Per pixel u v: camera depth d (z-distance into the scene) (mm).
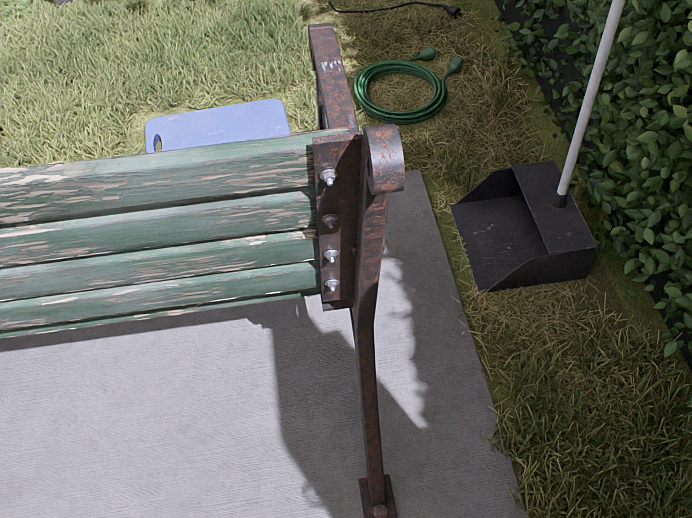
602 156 1507
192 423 1394
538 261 1524
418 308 1555
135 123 2009
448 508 1270
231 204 755
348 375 1452
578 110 1786
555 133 1920
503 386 1434
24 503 1301
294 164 694
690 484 1292
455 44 2184
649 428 1329
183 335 1529
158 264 845
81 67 2141
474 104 1986
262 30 2291
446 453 1337
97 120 1966
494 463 1322
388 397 1417
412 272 1621
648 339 1442
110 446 1368
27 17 2313
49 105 2006
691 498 1250
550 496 1256
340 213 782
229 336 1523
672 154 1217
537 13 1883
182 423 1394
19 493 1313
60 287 863
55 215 714
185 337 1525
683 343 1342
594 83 1333
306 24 2301
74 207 705
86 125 2011
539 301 1566
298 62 2154
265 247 848
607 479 1281
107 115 1975
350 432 1371
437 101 1994
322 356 1484
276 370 1465
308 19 2314
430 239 1683
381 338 1508
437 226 1710
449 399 1410
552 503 1262
